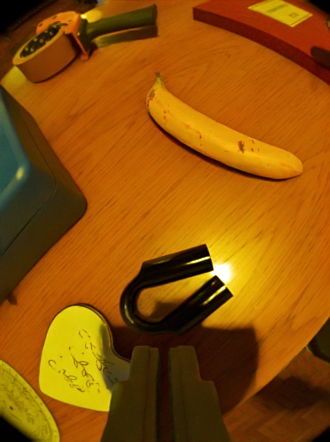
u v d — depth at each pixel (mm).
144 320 160
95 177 207
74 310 175
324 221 175
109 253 191
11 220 129
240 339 166
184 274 163
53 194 148
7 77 282
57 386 164
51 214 161
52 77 253
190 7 260
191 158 199
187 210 191
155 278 162
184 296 178
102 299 184
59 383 165
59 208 164
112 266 189
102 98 227
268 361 158
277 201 184
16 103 185
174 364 75
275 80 209
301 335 159
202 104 210
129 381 63
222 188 191
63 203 164
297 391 879
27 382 173
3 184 115
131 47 244
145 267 165
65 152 218
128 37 252
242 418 883
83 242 196
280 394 891
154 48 238
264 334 164
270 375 155
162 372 167
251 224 183
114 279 187
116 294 184
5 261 152
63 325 175
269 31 198
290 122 197
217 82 215
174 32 243
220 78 216
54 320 174
